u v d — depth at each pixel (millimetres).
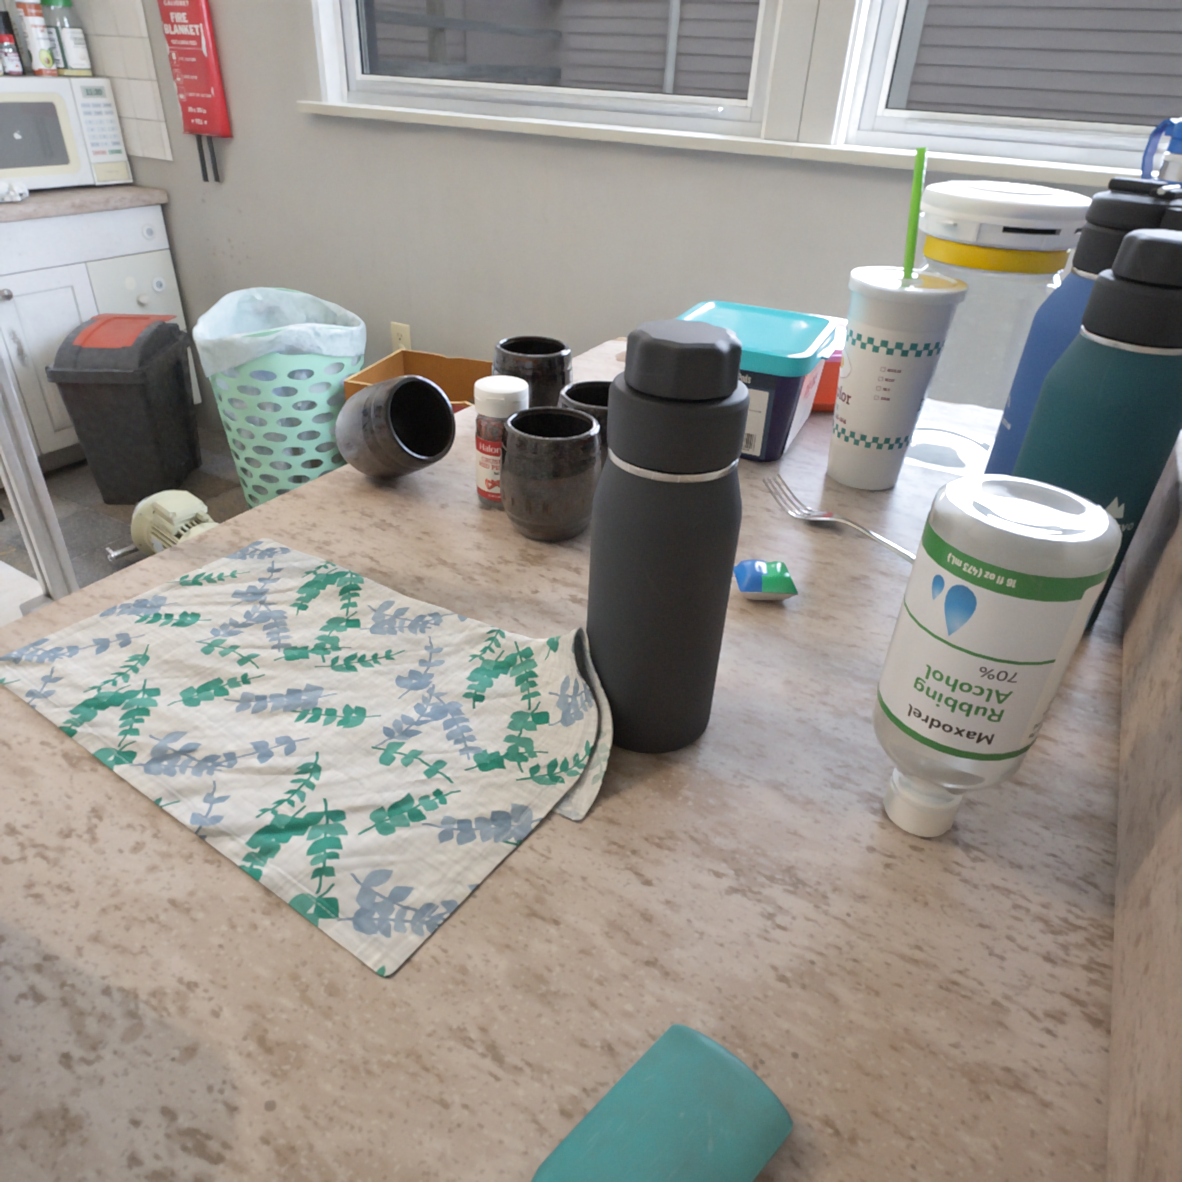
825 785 442
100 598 560
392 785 427
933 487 772
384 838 398
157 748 442
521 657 512
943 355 1805
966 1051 324
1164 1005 284
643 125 1951
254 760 437
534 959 349
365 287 2514
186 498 2232
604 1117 289
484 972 343
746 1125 285
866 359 700
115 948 345
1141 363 482
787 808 427
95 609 549
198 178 2652
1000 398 1787
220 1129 289
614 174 1984
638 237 2024
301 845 392
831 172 1754
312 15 2178
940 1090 311
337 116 2293
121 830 397
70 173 2607
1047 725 492
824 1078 313
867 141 1742
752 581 581
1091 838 419
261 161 2495
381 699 482
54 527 643
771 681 516
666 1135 282
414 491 718
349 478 734
